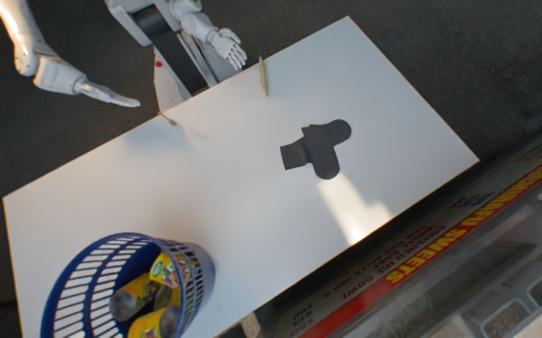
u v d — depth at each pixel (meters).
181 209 0.874
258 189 0.880
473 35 1.888
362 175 0.872
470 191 1.139
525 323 0.347
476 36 1.883
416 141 0.901
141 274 0.777
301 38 1.987
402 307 0.626
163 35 1.119
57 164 1.751
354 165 0.886
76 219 0.886
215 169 0.915
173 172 0.922
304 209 0.846
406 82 0.986
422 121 0.926
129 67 2.002
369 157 0.892
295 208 0.849
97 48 2.094
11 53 2.139
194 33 0.954
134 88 1.929
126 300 0.650
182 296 0.516
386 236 1.315
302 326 0.844
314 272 1.413
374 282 0.820
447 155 0.876
